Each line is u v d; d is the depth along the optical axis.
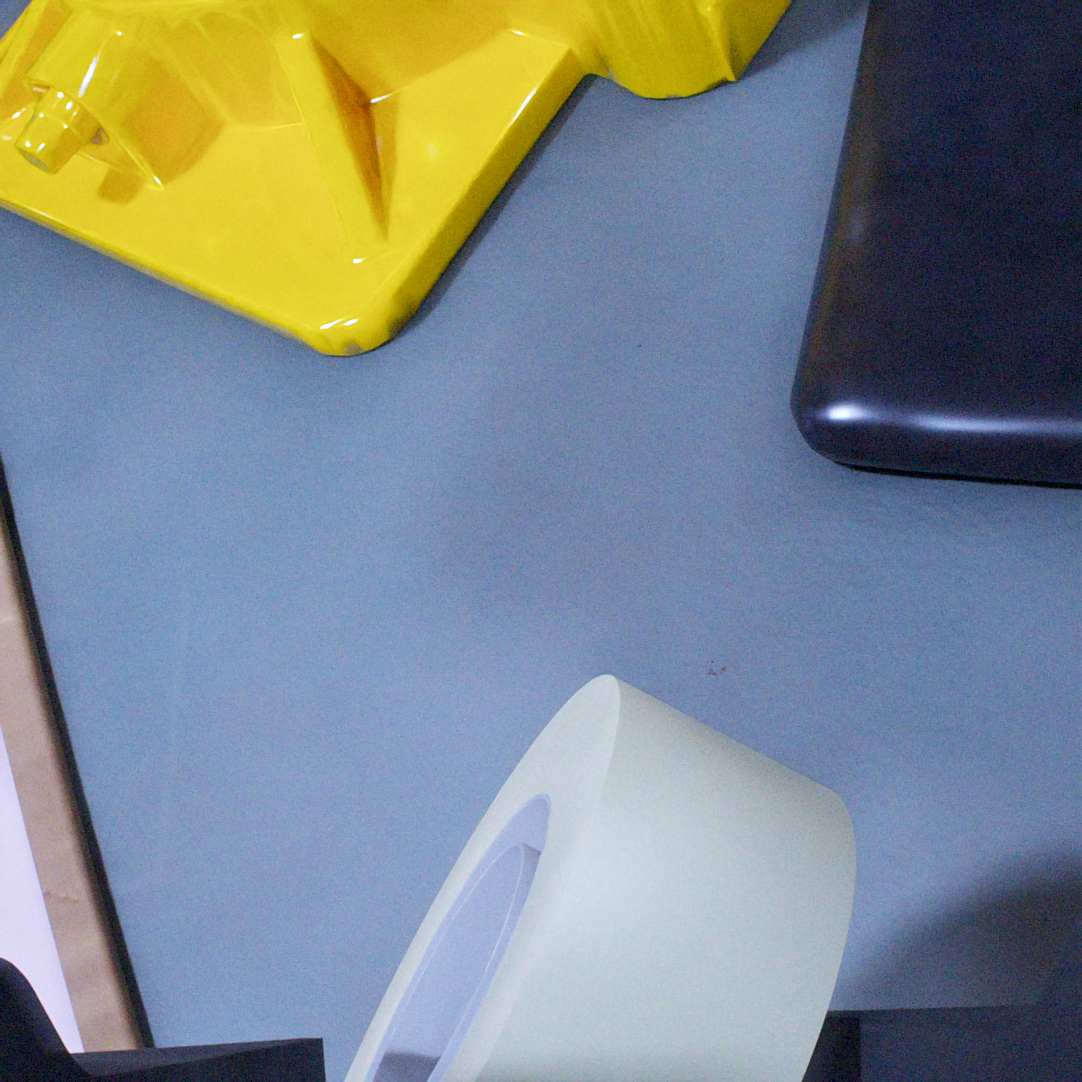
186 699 0.264
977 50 0.255
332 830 0.248
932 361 0.236
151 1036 0.243
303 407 0.279
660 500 0.253
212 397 0.285
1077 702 0.223
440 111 0.285
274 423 0.279
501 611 0.253
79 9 0.284
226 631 0.266
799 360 0.247
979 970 0.213
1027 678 0.226
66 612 0.277
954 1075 0.107
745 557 0.245
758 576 0.243
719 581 0.245
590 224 0.276
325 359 0.281
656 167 0.276
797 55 0.277
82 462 0.288
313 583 0.265
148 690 0.266
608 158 0.280
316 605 0.263
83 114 0.286
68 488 0.287
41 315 0.305
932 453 0.235
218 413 0.283
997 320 0.236
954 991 0.213
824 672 0.235
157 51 0.284
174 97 0.291
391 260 0.275
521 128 0.281
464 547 0.259
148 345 0.294
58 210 0.303
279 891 0.246
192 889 0.251
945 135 0.250
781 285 0.261
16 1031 0.087
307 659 0.260
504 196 0.283
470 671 0.251
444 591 0.258
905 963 0.216
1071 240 0.238
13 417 0.297
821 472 0.247
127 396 0.291
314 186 0.286
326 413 0.277
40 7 0.304
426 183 0.279
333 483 0.271
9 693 0.269
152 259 0.291
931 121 0.252
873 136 0.255
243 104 0.291
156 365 0.292
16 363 0.302
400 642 0.256
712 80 0.277
